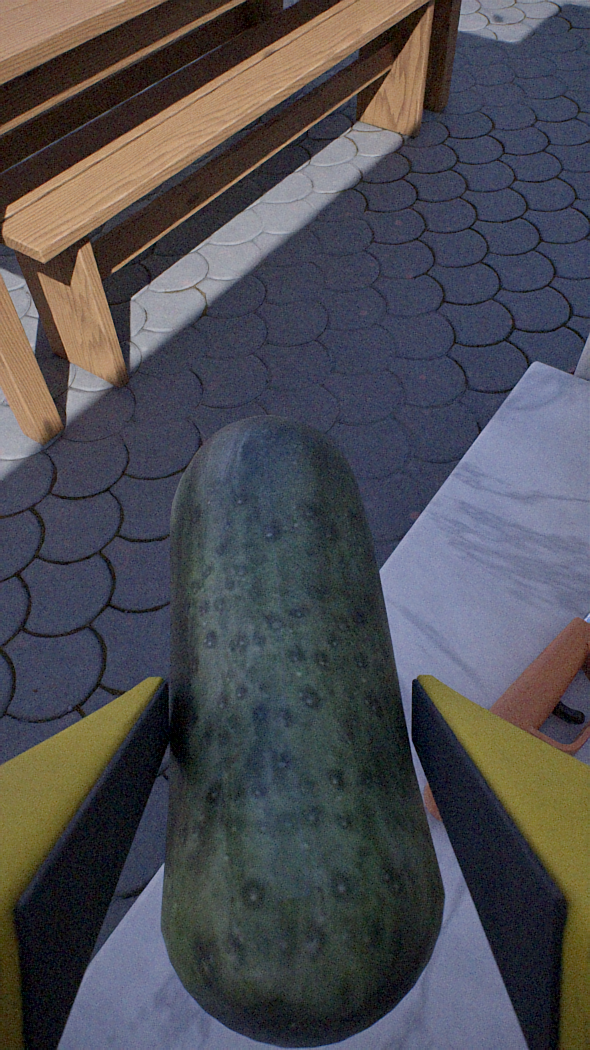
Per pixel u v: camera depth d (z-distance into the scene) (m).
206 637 0.155
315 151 2.428
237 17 2.473
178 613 0.168
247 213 2.218
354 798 0.131
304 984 0.118
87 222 1.423
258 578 0.156
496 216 2.175
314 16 1.978
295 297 1.970
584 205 2.198
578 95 2.616
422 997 0.311
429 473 1.594
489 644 0.408
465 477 0.479
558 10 3.071
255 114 1.691
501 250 2.074
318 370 1.798
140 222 1.716
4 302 1.395
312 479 0.174
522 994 0.084
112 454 1.650
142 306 1.970
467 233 2.127
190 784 0.142
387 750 0.143
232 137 2.498
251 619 0.151
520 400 0.520
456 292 1.966
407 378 1.773
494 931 0.096
